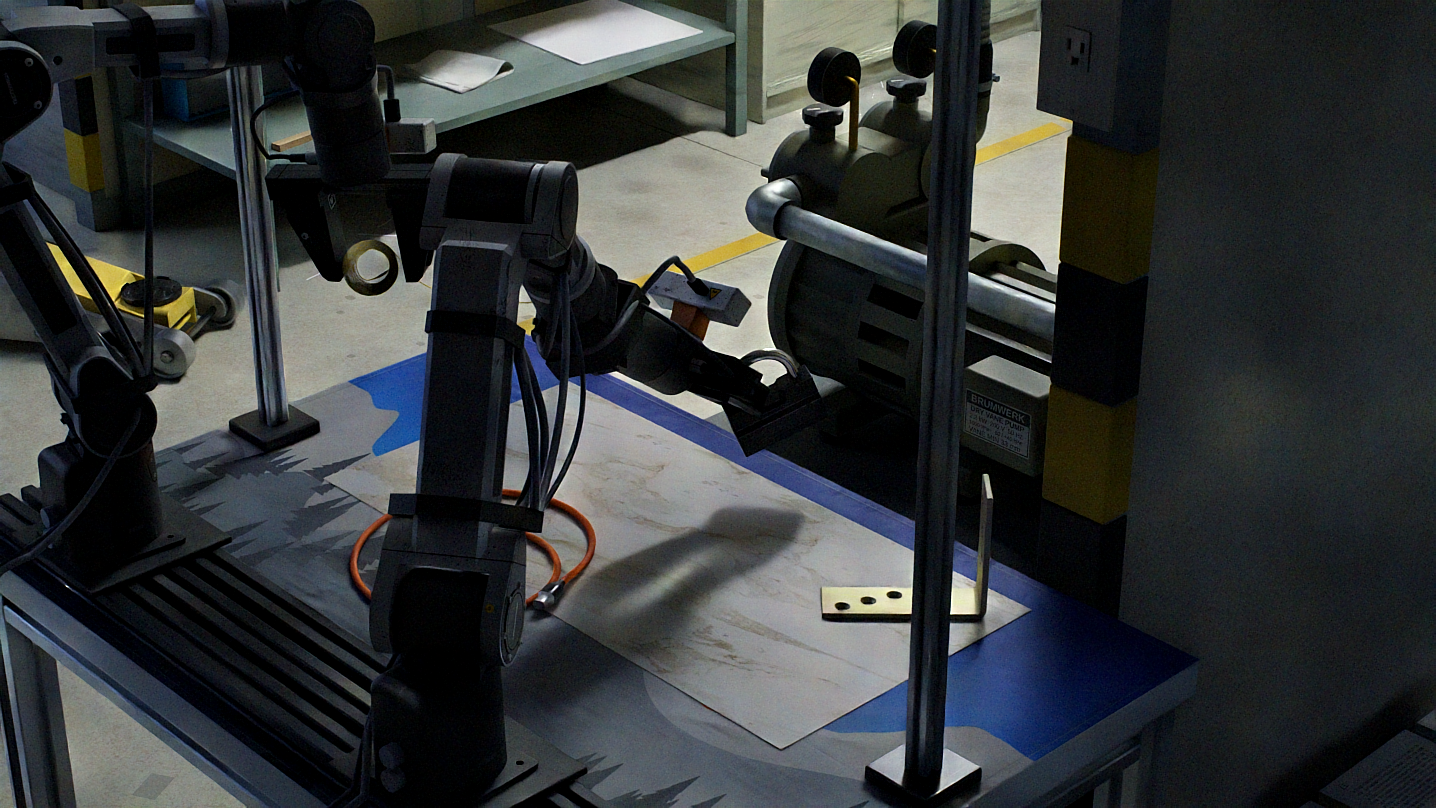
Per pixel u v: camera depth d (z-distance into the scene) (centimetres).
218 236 448.9
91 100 440.6
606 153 487.2
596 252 442.1
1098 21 181.0
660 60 473.8
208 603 189.7
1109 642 189.2
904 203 264.4
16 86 173.6
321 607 194.0
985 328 250.1
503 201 164.0
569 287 180.9
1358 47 206.4
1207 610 220.5
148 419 189.1
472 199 164.4
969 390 244.7
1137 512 206.1
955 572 198.6
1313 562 232.1
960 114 149.1
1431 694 261.8
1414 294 228.5
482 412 160.3
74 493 189.6
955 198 151.6
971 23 147.3
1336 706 246.2
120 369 186.3
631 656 187.3
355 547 201.3
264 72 451.6
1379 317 225.1
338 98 186.7
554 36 483.0
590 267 181.5
